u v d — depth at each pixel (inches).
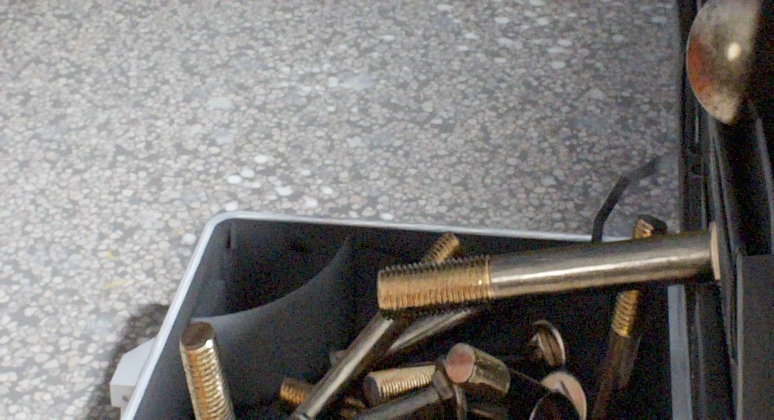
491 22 59.08
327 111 53.11
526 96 53.85
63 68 56.24
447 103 53.49
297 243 40.84
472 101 53.59
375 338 35.56
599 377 33.41
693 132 33.17
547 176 49.15
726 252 21.07
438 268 26.17
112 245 46.07
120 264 45.19
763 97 22.52
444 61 56.28
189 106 53.57
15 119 52.94
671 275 25.24
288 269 41.16
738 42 22.45
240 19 59.65
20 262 45.36
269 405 39.03
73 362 41.20
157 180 49.29
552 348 38.79
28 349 41.72
